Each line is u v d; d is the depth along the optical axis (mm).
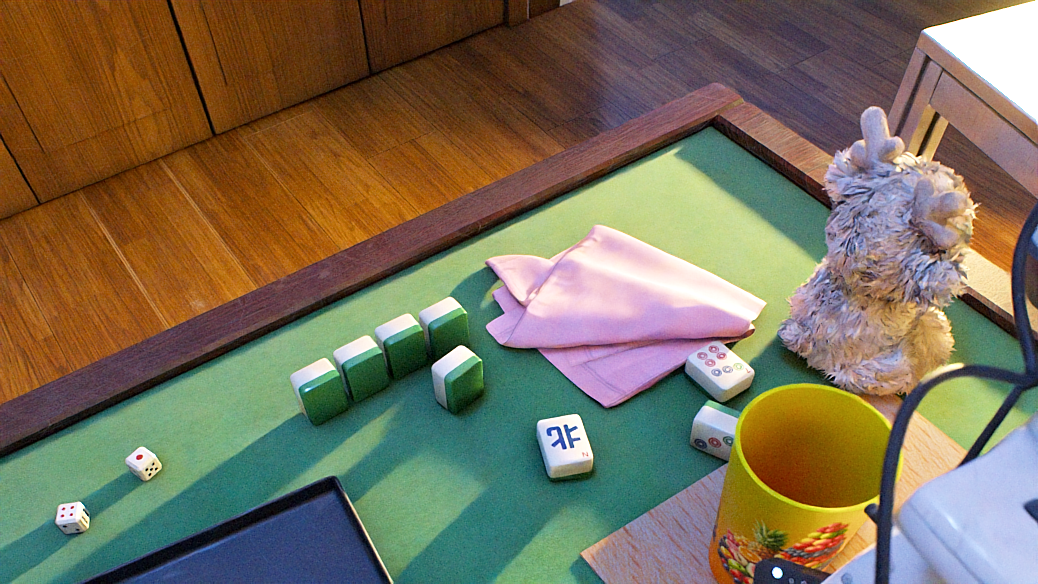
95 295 1791
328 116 2109
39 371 1678
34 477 600
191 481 593
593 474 582
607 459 588
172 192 1969
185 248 1861
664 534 552
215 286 1791
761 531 450
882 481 266
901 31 2212
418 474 588
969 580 270
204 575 547
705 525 554
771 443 492
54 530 575
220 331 654
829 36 2213
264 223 1896
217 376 645
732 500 460
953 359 625
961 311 650
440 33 2206
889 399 605
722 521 488
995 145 762
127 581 546
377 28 2100
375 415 618
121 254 1859
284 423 617
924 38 796
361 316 674
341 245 1845
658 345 638
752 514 445
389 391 630
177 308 1760
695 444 585
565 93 2121
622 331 626
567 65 2189
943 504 278
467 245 714
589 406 615
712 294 649
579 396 620
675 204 732
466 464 591
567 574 541
